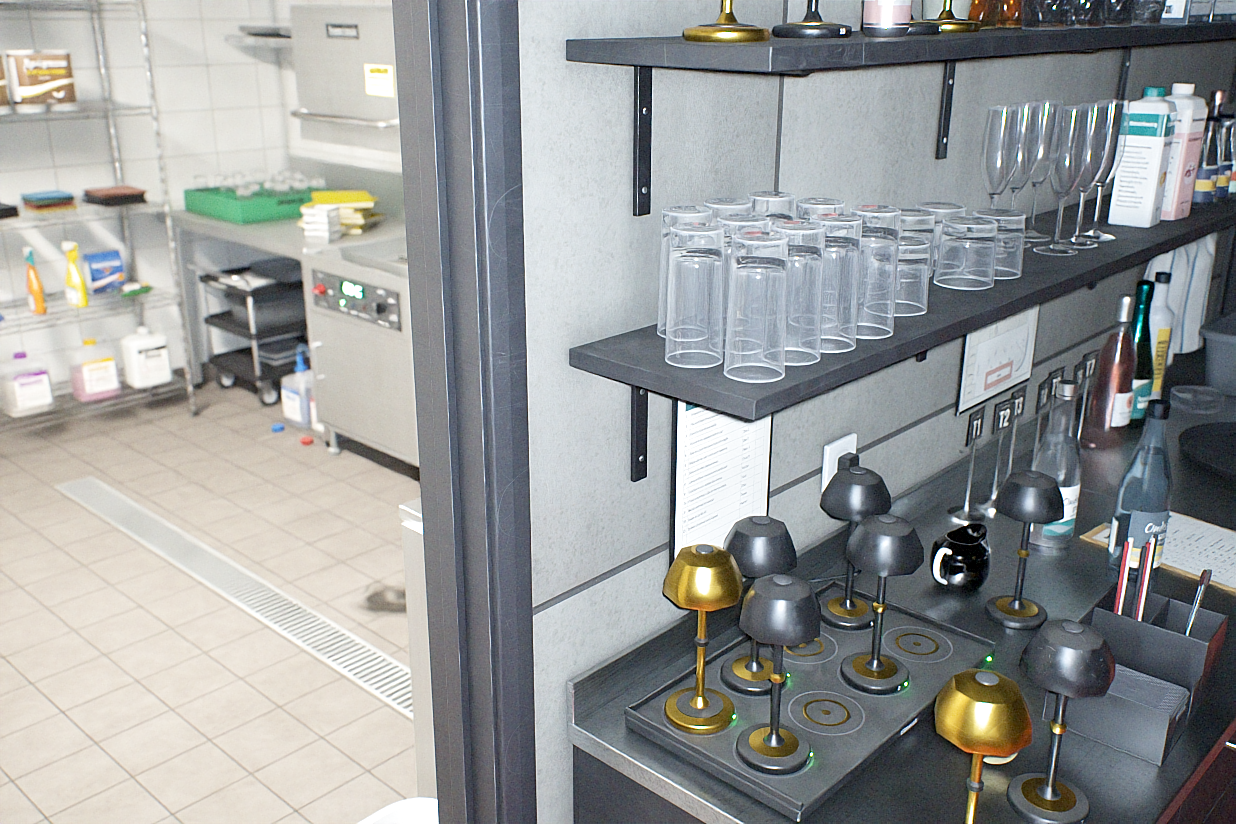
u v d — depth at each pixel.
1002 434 2.096
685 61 1.122
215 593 3.711
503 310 1.232
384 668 3.295
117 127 5.170
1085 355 2.350
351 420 4.601
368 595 3.698
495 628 1.351
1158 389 2.589
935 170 1.878
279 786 2.805
